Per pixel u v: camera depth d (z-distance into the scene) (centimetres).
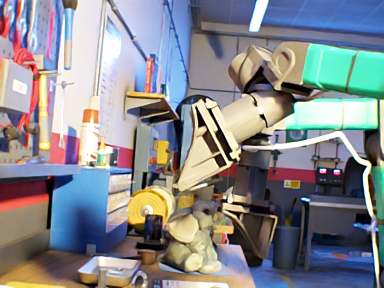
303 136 1025.7
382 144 95.5
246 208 93.3
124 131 336.0
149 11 404.9
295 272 652.8
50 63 150.2
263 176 95.9
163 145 441.9
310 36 1032.7
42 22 152.7
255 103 79.0
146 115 389.4
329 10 889.4
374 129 102.0
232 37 1037.4
